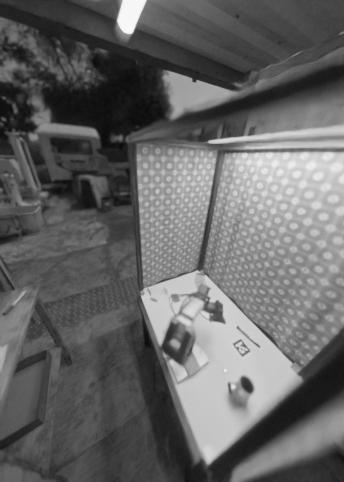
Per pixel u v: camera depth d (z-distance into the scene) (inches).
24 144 200.27
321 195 22.85
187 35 36.65
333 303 23.71
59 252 108.85
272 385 27.34
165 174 34.18
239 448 12.81
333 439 6.97
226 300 43.43
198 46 39.55
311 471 35.18
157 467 34.89
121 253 110.47
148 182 33.17
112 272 92.32
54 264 96.86
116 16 31.83
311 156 22.94
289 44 38.40
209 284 48.71
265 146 27.03
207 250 49.95
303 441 9.29
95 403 43.47
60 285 81.76
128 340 58.58
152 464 35.21
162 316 38.34
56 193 264.42
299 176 24.66
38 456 29.06
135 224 34.11
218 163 37.75
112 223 157.95
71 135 237.67
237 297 42.21
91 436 38.37
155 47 37.55
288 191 26.40
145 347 56.66
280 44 38.52
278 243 29.33
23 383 38.02
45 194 226.57
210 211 43.12
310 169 23.29
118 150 265.73
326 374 6.08
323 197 22.71
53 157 239.11
